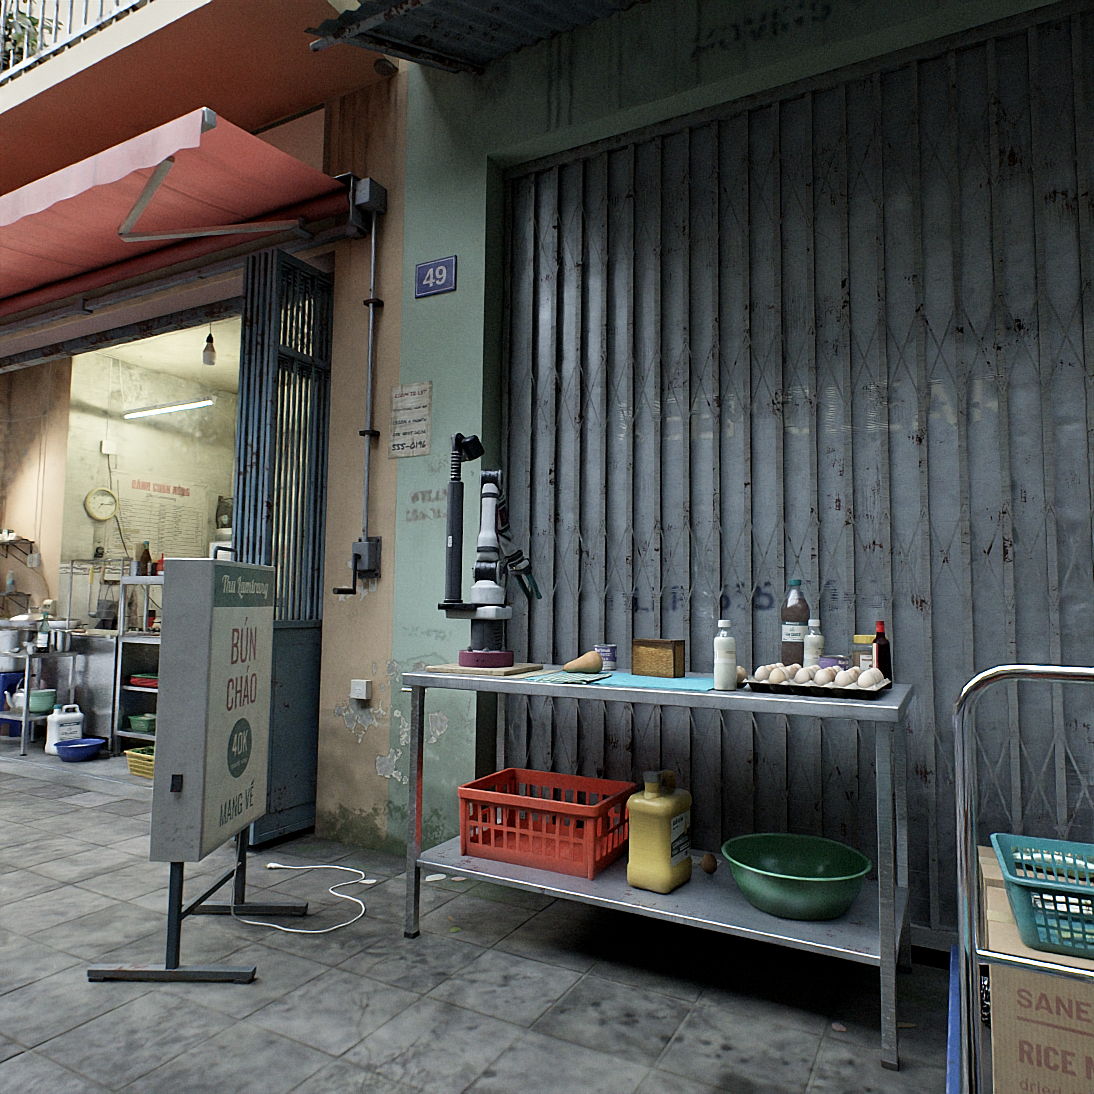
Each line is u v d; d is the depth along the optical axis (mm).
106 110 3538
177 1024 1758
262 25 3003
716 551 2565
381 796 3005
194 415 7890
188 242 3646
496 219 3042
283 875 2708
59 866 2777
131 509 7257
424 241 3108
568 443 2888
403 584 3030
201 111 2570
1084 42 2191
